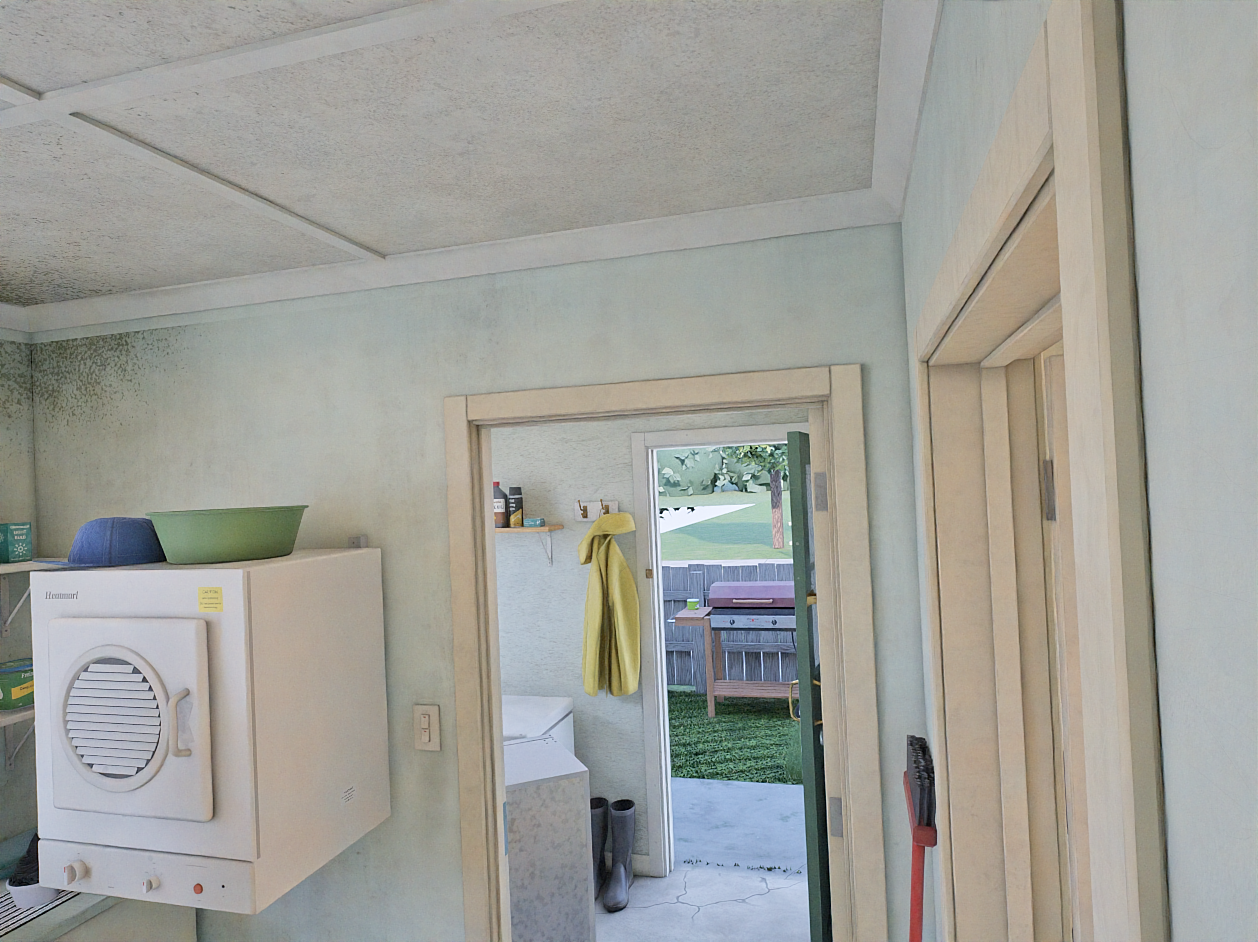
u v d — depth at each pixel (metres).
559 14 0.985
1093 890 0.398
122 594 1.615
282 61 1.046
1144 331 0.338
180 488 2.197
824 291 1.712
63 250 1.803
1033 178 0.473
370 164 1.407
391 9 0.960
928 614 1.276
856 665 1.677
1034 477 1.198
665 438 3.642
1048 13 0.404
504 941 1.959
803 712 2.664
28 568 2.100
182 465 2.195
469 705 1.930
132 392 2.245
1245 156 0.247
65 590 1.657
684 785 4.737
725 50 1.084
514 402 1.898
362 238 1.809
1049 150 0.432
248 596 1.543
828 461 1.733
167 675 1.542
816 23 1.028
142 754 1.554
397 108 1.207
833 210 1.684
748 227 1.743
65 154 1.314
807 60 1.119
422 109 1.213
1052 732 1.199
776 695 5.933
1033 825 1.198
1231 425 0.265
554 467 3.812
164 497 2.212
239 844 1.532
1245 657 0.263
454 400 1.943
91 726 1.590
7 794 2.230
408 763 1.995
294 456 2.092
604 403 1.835
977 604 1.220
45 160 1.334
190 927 2.128
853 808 1.678
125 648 1.567
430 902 1.977
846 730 1.698
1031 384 1.200
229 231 1.724
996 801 1.212
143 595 1.599
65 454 2.314
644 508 3.670
